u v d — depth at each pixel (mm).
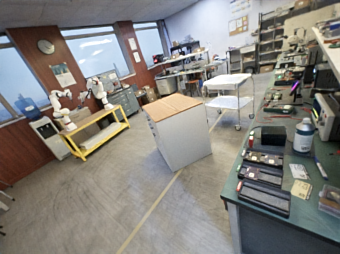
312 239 586
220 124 2597
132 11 3827
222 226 1205
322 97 819
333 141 728
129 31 4528
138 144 2814
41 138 2881
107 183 2082
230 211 707
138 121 3911
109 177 2187
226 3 4411
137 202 1652
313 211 504
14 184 2835
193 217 1334
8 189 2733
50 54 3099
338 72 477
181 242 1189
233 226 763
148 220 1431
